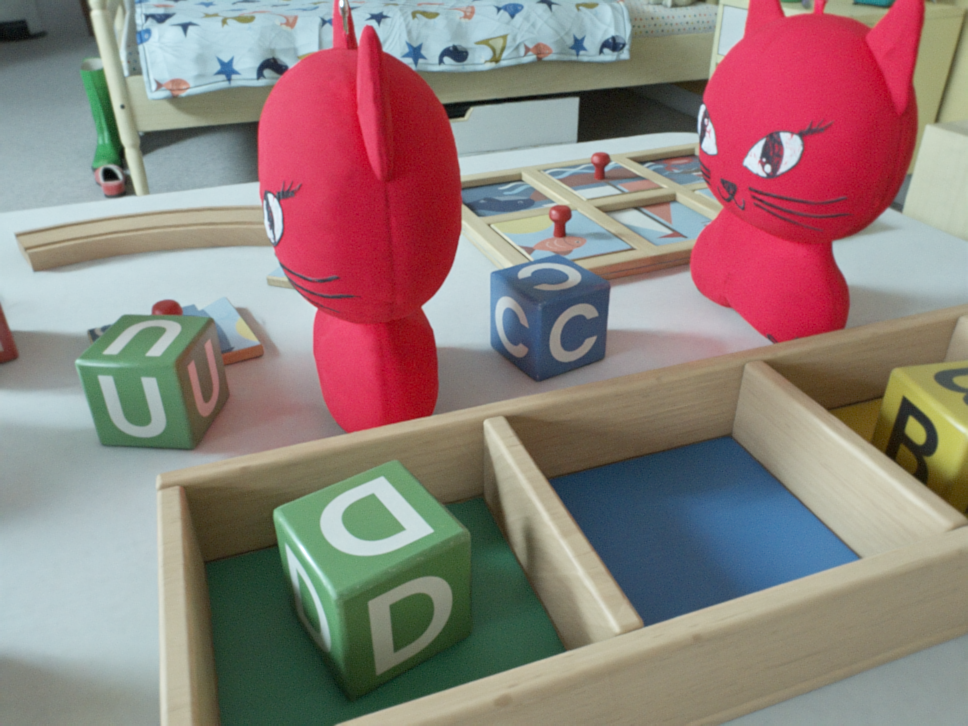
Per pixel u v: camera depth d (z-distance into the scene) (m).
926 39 1.664
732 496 0.279
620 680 0.184
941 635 0.229
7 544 0.272
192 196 0.574
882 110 0.307
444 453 0.266
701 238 0.411
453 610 0.218
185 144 2.416
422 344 0.311
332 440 0.254
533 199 0.550
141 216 0.511
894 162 0.317
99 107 2.185
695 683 0.196
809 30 0.321
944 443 0.255
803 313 0.359
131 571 0.261
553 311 0.341
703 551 0.257
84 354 0.302
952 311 0.325
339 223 0.251
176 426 0.309
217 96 1.843
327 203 0.249
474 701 0.173
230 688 0.215
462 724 0.171
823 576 0.203
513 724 0.178
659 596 0.241
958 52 1.718
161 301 0.375
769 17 0.359
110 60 1.728
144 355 0.301
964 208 0.579
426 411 0.308
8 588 0.255
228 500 0.246
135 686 0.223
